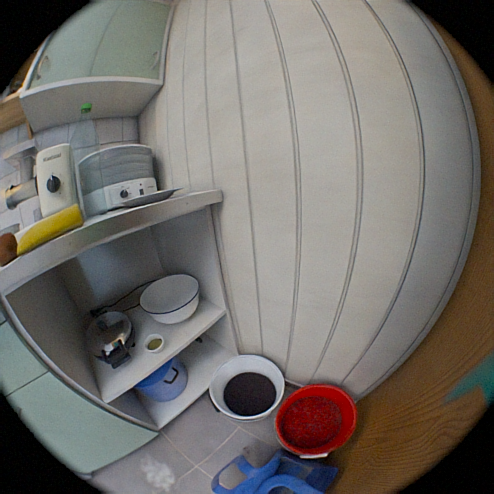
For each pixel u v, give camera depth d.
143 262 0.783
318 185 0.273
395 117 0.140
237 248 0.458
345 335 0.341
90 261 0.531
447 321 0.134
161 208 0.287
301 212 0.314
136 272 0.752
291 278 0.385
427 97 0.078
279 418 0.336
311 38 0.130
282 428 0.332
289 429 0.323
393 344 0.257
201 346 0.773
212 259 0.512
